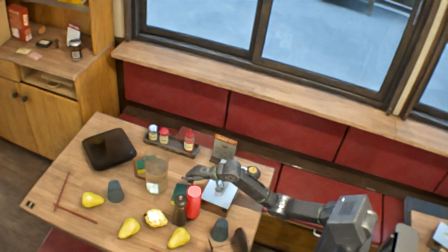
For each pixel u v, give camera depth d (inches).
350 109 72.67
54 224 56.01
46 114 83.93
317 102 73.08
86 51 79.55
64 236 65.18
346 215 38.79
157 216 56.92
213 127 91.07
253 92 73.31
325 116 71.25
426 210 76.78
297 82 77.40
